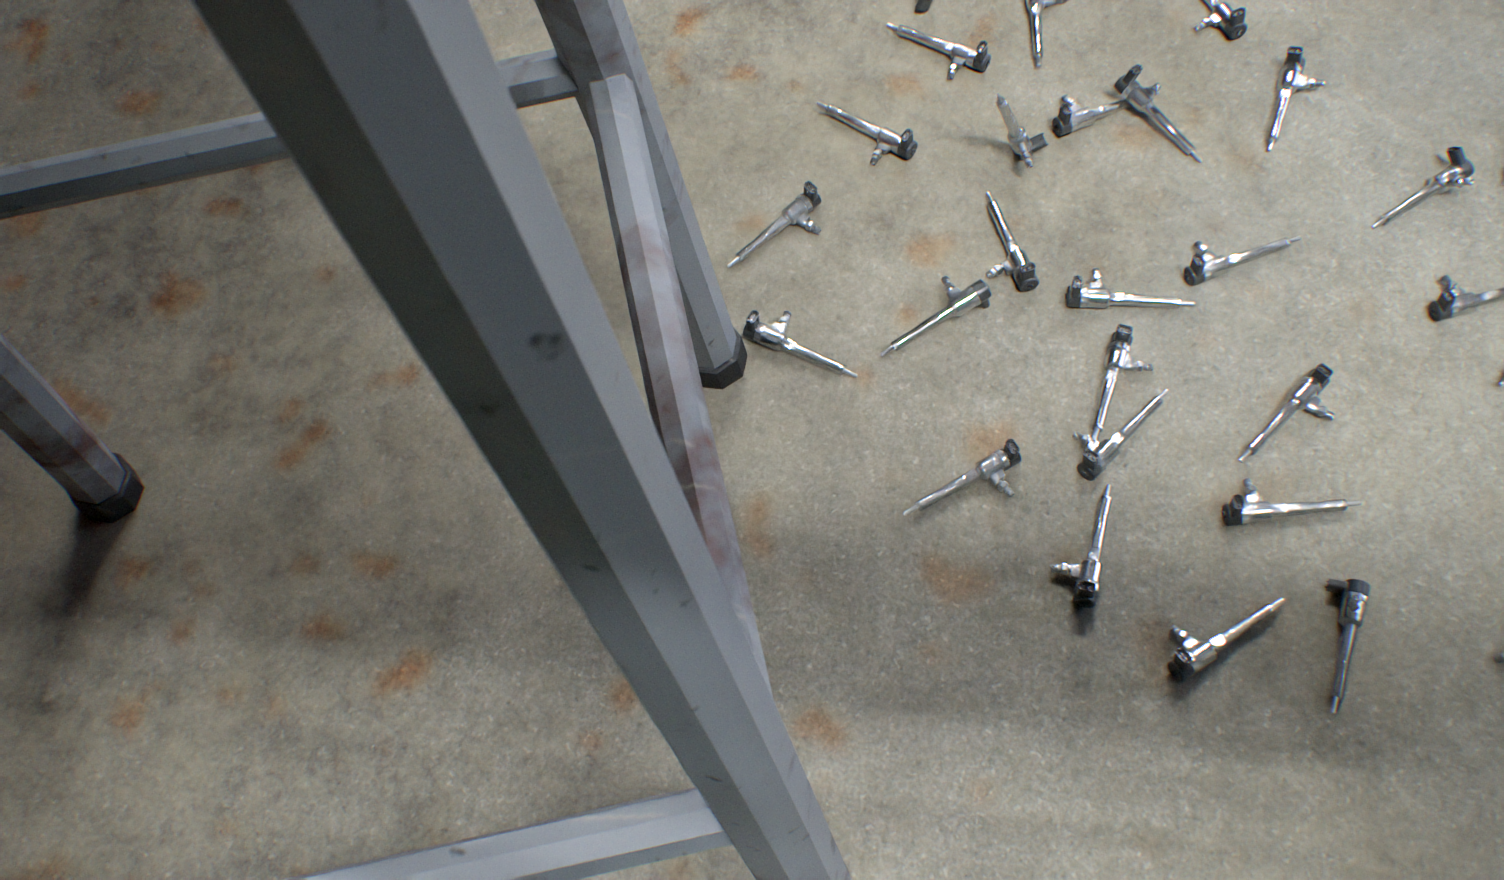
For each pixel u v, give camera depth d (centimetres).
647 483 19.7
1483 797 51.5
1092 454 57.0
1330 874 50.7
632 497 19.5
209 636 57.9
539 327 16.2
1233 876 50.9
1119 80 64.6
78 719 56.8
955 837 52.2
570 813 53.7
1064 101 65.5
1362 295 60.5
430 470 60.3
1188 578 55.8
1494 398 58.0
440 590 58.0
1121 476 57.8
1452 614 54.4
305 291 64.7
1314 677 53.8
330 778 55.0
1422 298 60.2
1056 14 68.3
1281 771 52.4
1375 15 66.8
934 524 57.5
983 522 57.4
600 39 40.3
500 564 58.2
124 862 54.2
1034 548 56.8
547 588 57.6
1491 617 54.2
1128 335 59.1
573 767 54.4
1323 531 56.2
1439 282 60.5
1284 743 52.8
